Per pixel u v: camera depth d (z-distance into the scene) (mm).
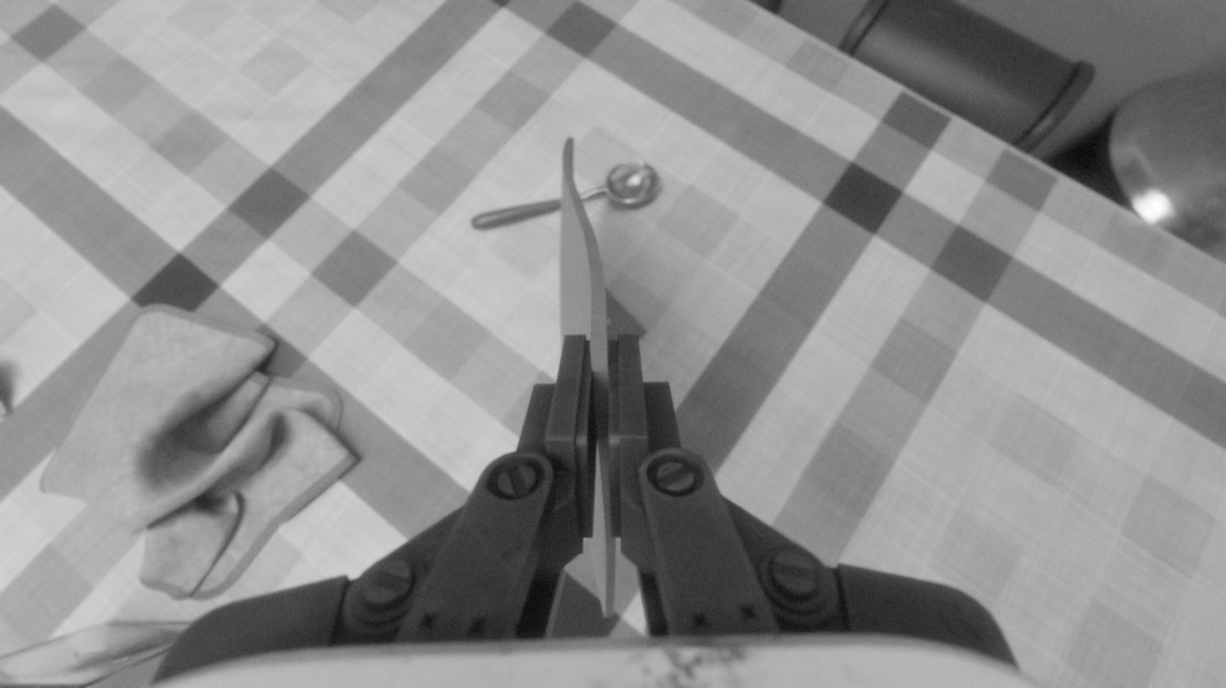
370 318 313
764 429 294
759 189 336
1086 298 315
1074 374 302
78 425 290
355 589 60
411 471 288
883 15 629
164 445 259
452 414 297
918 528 279
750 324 311
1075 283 318
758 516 281
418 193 336
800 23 921
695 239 327
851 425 294
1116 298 315
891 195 335
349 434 294
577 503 80
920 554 276
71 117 353
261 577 273
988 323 311
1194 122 546
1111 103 716
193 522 258
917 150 344
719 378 302
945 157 343
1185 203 529
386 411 297
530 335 309
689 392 300
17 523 281
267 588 272
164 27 374
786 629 58
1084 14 655
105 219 331
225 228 329
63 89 359
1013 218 330
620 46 368
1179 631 265
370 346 308
